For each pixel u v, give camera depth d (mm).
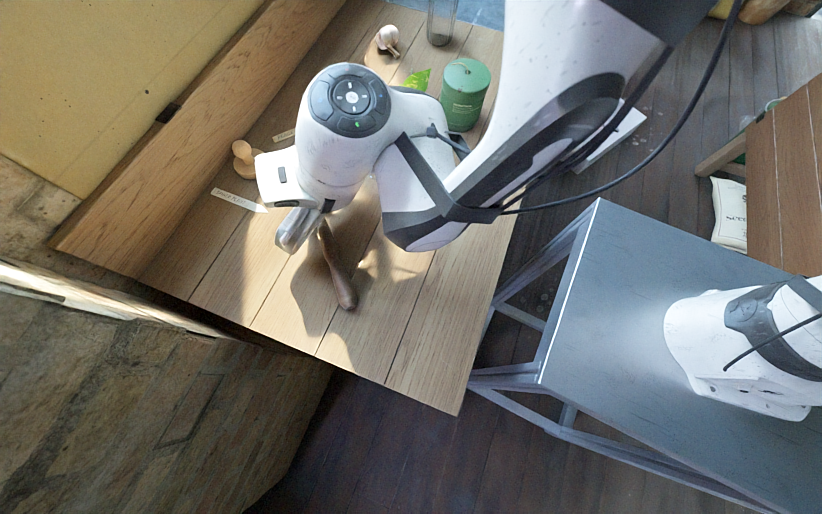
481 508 1126
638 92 175
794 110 1232
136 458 377
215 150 560
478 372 855
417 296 502
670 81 1933
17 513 266
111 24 372
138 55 410
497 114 204
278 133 621
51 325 241
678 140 1762
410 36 732
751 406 447
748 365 394
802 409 448
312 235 540
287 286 506
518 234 1533
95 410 298
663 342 488
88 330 269
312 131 259
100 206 415
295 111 643
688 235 557
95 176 412
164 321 407
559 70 166
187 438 471
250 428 681
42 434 264
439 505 1128
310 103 252
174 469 461
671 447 435
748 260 541
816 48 2061
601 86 168
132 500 396
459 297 502
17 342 223
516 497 1139
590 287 519
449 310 494
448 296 503
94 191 415
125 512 391
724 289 521
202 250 527
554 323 510
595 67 163
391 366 490
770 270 534
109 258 450
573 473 1168
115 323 292
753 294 394
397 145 308
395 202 317
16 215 360
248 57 556
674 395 460
